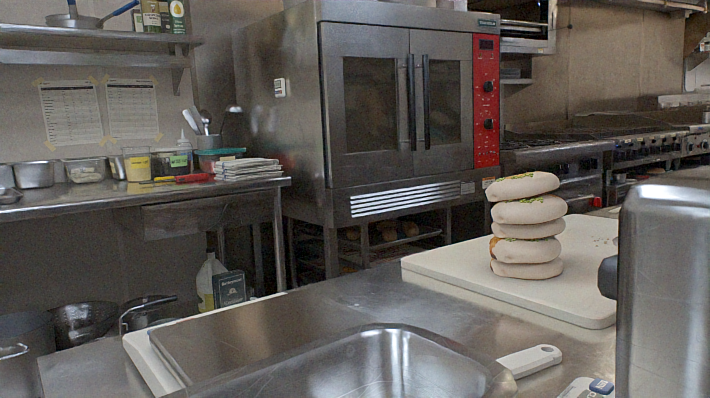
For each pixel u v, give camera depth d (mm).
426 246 2527
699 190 77
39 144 2207
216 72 2615
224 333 434
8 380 1665
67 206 1590
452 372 261
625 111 4707
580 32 4432
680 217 78
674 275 79
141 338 480
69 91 2249
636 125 3858
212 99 2616
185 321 465
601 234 837
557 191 2864
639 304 84
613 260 148
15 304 2213
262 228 2846
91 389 444
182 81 2524
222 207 1894
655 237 81
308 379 267
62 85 2233
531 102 4136
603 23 4620
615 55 4786
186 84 2537
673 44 5402
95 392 438
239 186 1910
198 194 1822
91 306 2260
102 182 2133
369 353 290
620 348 89
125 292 2461
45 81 2197
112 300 2433
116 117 2365
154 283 2537
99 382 455
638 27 4970
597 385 373
